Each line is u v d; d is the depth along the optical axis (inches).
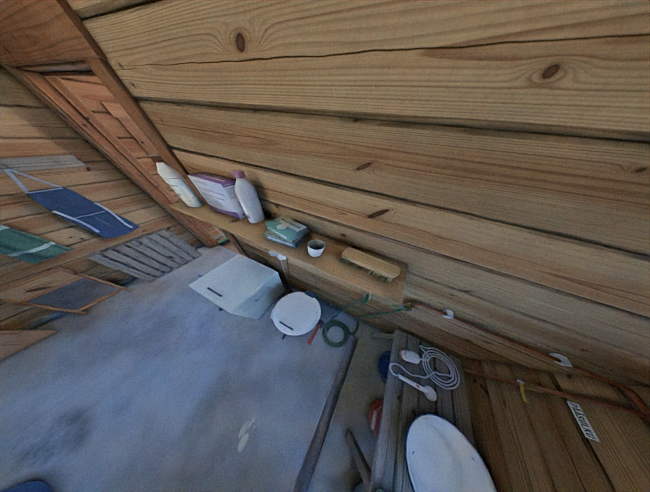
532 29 5.81
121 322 50.40
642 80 5.64
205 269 70.42
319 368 45.25
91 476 29.29
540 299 14.93
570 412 21.06
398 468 24.13
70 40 15.39
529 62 6.32
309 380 42.94
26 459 30.09
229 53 10.76
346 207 17.00
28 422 33.51
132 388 38.85
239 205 23.24
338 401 40.16
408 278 22.24
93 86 34.78
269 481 30.42
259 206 22.67
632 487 15.61
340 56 8.53
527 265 12.91
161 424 34.80
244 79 11.61
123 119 40.09
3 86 27.90
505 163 8.86
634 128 6.40
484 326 23.04
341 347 50.06
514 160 8.62
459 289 19.11
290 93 10.97
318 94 10.29
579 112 6.67
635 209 8.03
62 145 35.43
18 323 43.99
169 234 62.83
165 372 41.73
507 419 25.66
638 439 16.56
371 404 39.73
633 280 10.43
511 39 6.12
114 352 44.17
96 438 32.64
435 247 15.76
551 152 7.83
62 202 38.13
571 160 7.74
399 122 10.26
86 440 32.34
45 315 47.60
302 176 16.73
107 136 36.67
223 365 43.94
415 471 23.97
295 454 33.16
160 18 10.99
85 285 49.54
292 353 47.62
